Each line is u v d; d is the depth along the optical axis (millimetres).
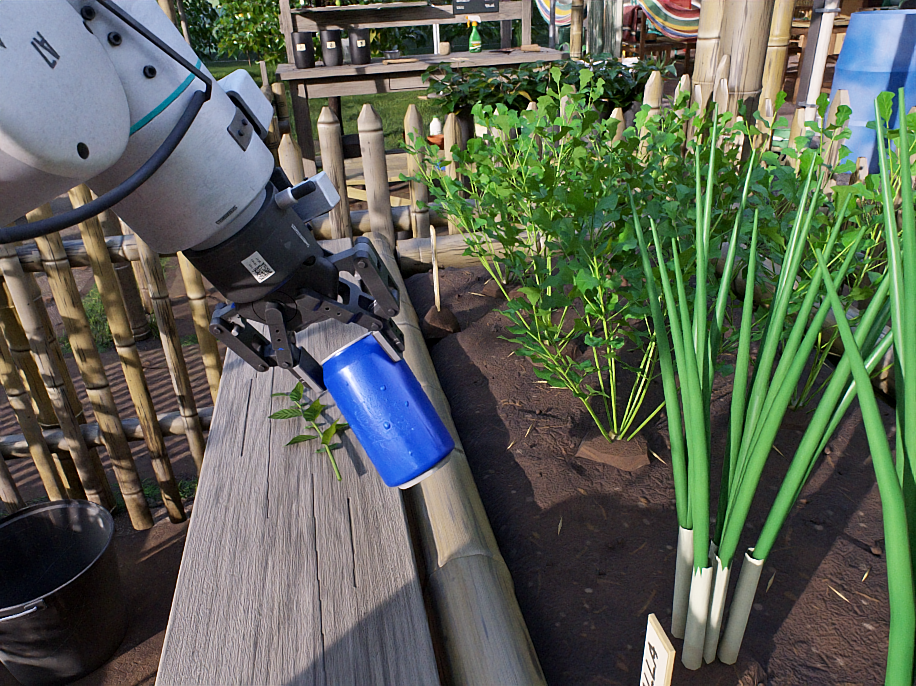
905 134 225
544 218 677
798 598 557
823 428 392
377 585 540
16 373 1467
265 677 471
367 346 529
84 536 1483
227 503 637
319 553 574
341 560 566
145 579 1597
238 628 509
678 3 11934
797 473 407
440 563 569
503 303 1108
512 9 4585
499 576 559
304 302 475
